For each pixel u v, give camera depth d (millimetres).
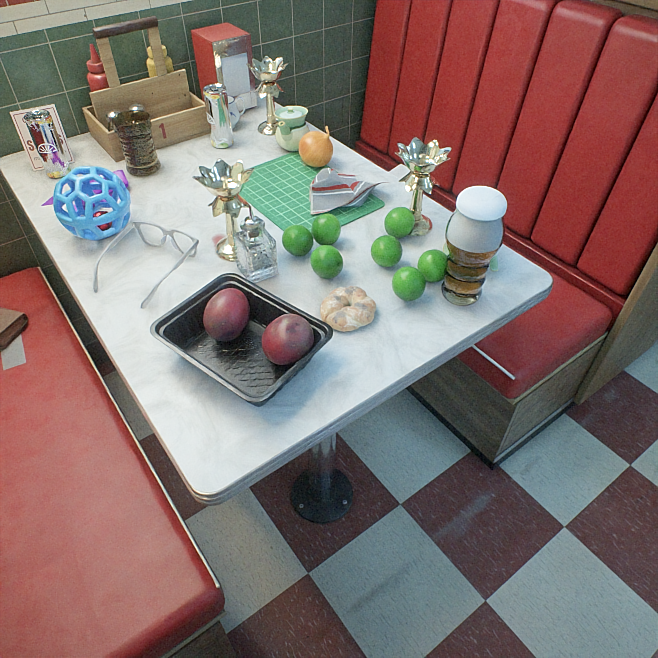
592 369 1449
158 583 861
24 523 931
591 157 1238
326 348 822
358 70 1731
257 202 1102
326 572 1321
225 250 973
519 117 1354
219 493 659
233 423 726
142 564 882
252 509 1437
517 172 1411
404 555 1350
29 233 1399
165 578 867
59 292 1551
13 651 792
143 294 909
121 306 889
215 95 1177
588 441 1582
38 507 952
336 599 1277
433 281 909
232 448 699
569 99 1231
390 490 1475
